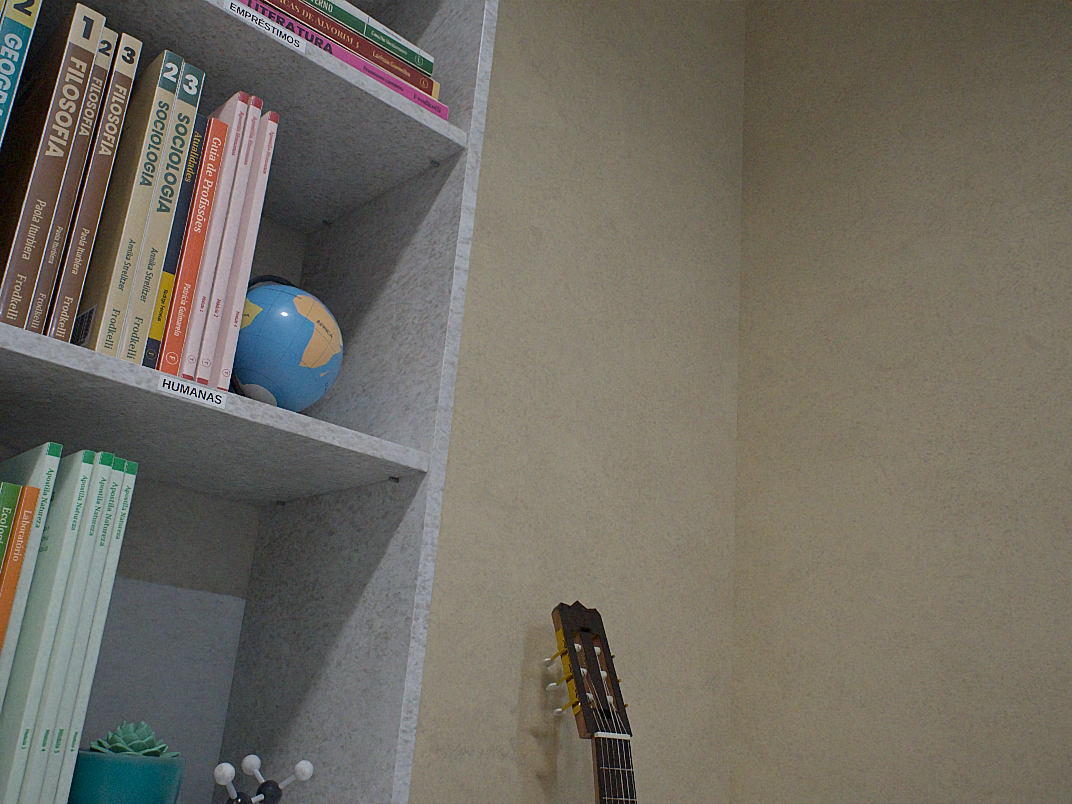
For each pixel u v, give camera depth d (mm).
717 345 1855
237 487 1062
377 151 1058
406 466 917
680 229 1838
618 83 1786
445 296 990
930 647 1480
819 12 1984
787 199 1913
